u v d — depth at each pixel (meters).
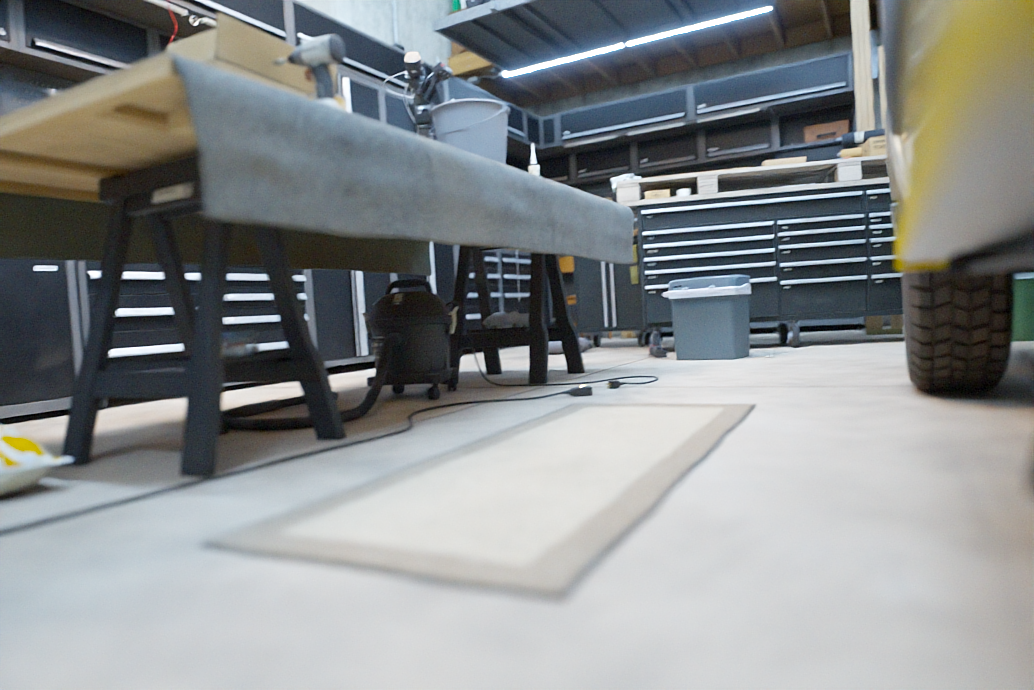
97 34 3.320
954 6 0.139
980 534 0.843
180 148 1.691
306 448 1.748
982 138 0.192
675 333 3.764
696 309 3.669
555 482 1.222
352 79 4.464
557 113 6.756
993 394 1.916
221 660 0.642
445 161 1.820
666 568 0.804
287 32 3.983
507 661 0.611
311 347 1.802
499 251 6.076
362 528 1.017
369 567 0.852
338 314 4.285
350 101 4.443
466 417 2.120
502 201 2.080
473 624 0.689
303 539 0.980
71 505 1.284
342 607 0.749
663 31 5.436
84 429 1.696
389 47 4.814
